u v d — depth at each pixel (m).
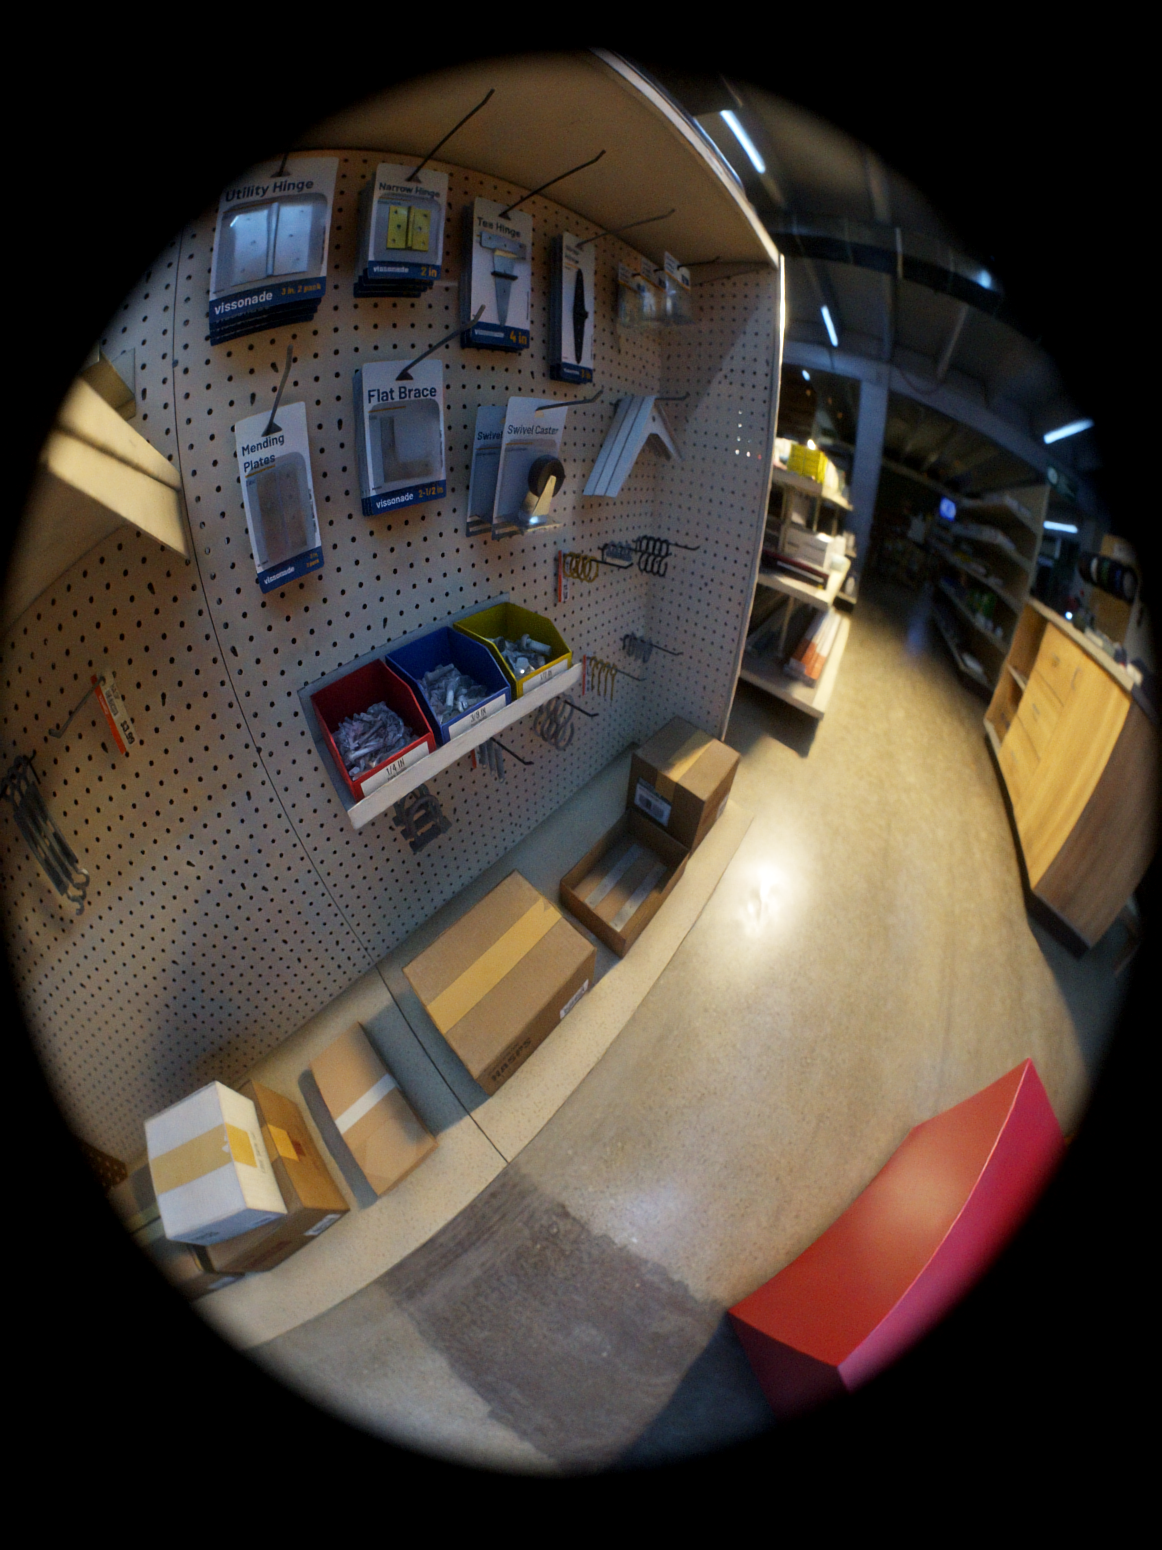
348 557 0.375
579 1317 0.298
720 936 0.838
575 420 0.536
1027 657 1.093
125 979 0.222
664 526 0.801
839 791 1.185
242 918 0.393
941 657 2.459
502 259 0.275
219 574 0.257
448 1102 0.489
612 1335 0.270
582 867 0.783
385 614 0.446
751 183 0.971
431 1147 0.414
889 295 1.283
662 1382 0.185
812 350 3.185
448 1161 0.420
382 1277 0.303
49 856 0.099
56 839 0.119
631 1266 0.367
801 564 1.255
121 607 0.168
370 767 0.378
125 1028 0.212
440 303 0.292
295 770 0.415
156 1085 0.253
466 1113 0.480
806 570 1.250
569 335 0.406
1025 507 1.083
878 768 1.279
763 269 0.356
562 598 0.681
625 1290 0.334
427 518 0.435
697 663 0.895
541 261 0.335
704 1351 0.221
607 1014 0.612
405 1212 0.347
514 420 0.357
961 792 1.164
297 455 0.243
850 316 2.305
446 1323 0.265
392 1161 0.383
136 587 0.178
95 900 0.182
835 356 3.001
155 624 0.211
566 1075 0.536
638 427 0.534
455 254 0.260
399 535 0.415
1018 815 0.873
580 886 0.800
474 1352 0.230
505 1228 0.417
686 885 0.803
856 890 0.892
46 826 0.106
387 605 0.443
